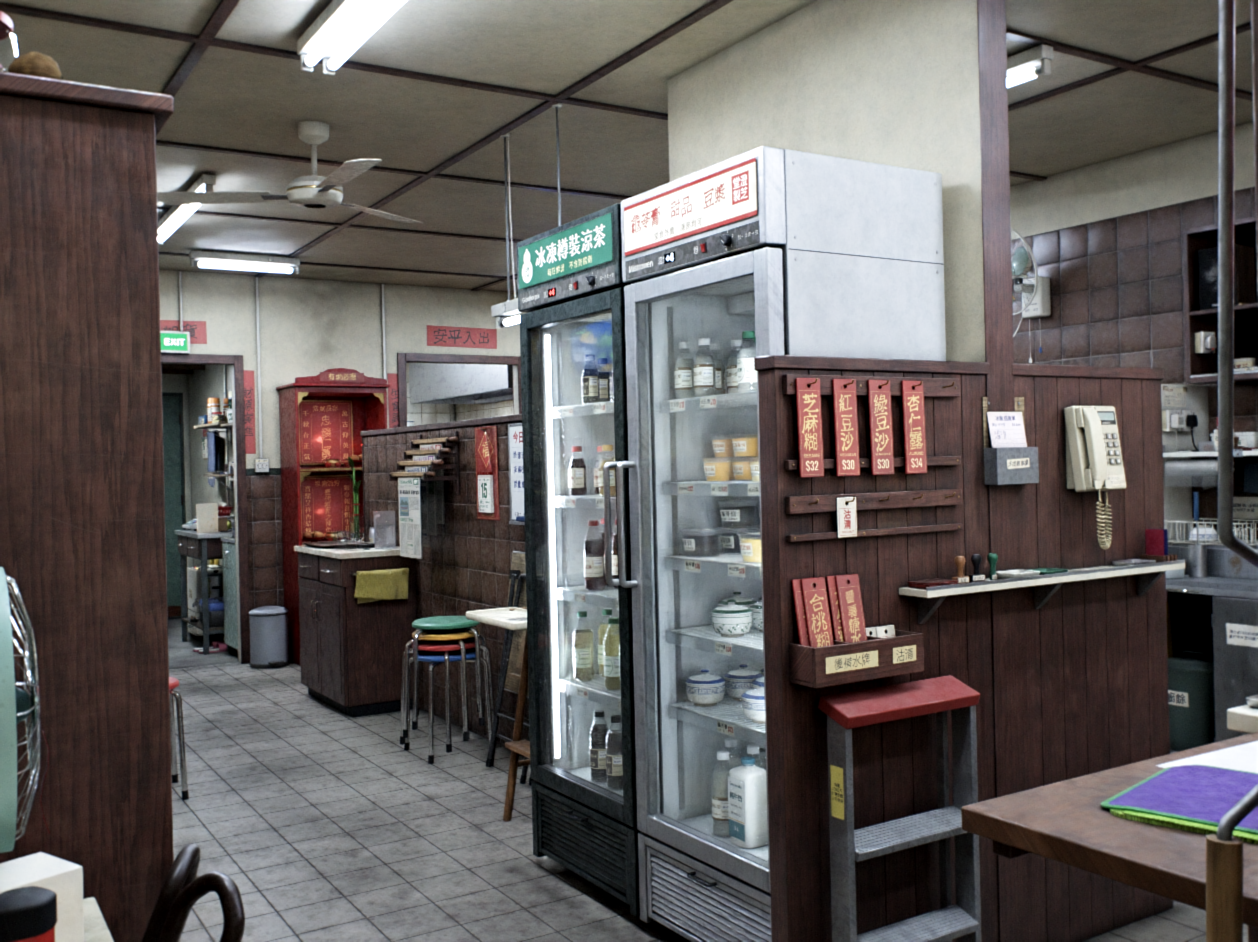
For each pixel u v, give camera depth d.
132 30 3.425
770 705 2.535
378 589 5.964
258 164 4.992
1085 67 3.994
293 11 3.342
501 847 3.872
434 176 5.222
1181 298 4.986
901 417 2.694
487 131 4.583
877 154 3.159
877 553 2.650
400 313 8.344
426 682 6.048
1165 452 4.730
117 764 1.497
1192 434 4.745
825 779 2.559
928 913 2.645
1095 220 5.338
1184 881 1.015
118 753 1.498
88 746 1.479
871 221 2.769
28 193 1.451
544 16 3.424
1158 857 1.062
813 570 2.550
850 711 2.465
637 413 3.085
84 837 1.476
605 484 3.134
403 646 6.098
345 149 4.791
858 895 2.607
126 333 1.509
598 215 3.224
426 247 6.957
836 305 2.707
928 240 2.869
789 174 2.637
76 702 1.473
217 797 4.553
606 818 3.271
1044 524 2.954
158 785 1.523
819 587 2.536
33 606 1.448
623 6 3.363
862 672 2.504
